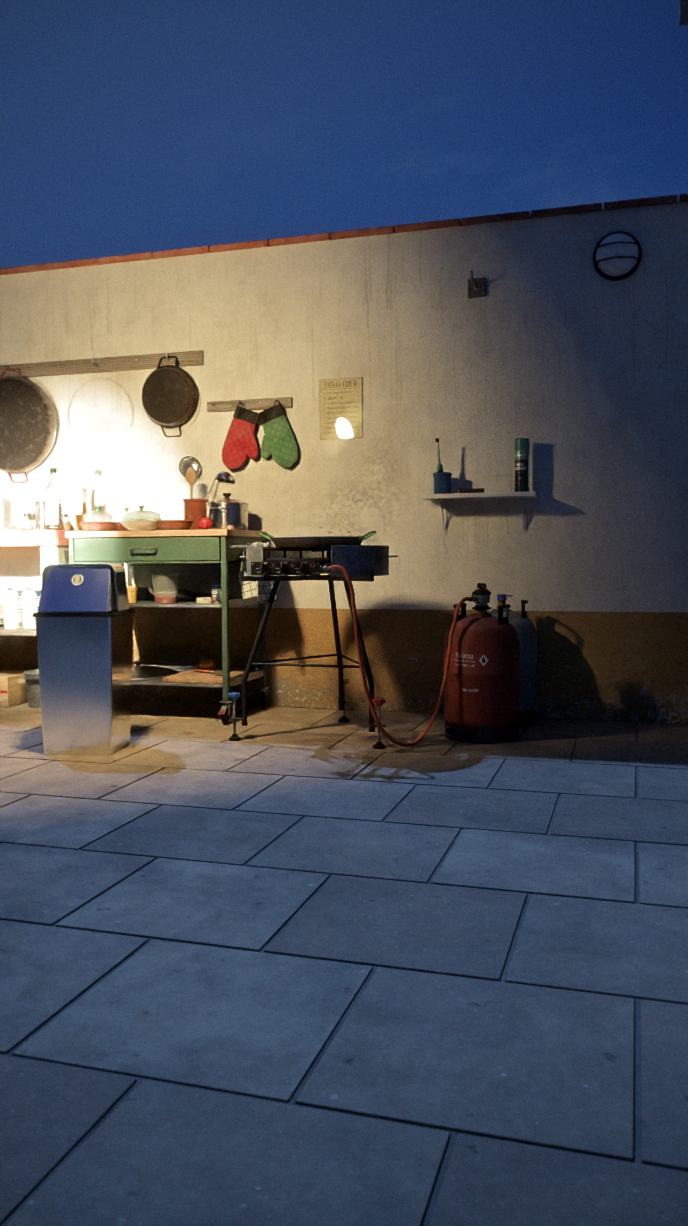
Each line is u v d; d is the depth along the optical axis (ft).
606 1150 3.886
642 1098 4.257
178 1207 3.564
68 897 6.806
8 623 15.306
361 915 6.431
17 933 6.163
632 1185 3.670
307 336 14.800
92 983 5.445
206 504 14.557
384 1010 5.091
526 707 13.258
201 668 15.147
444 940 6.007
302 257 14.753
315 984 5.410
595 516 13.693
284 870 7.355
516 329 13.871
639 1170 3.759
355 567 11.874
